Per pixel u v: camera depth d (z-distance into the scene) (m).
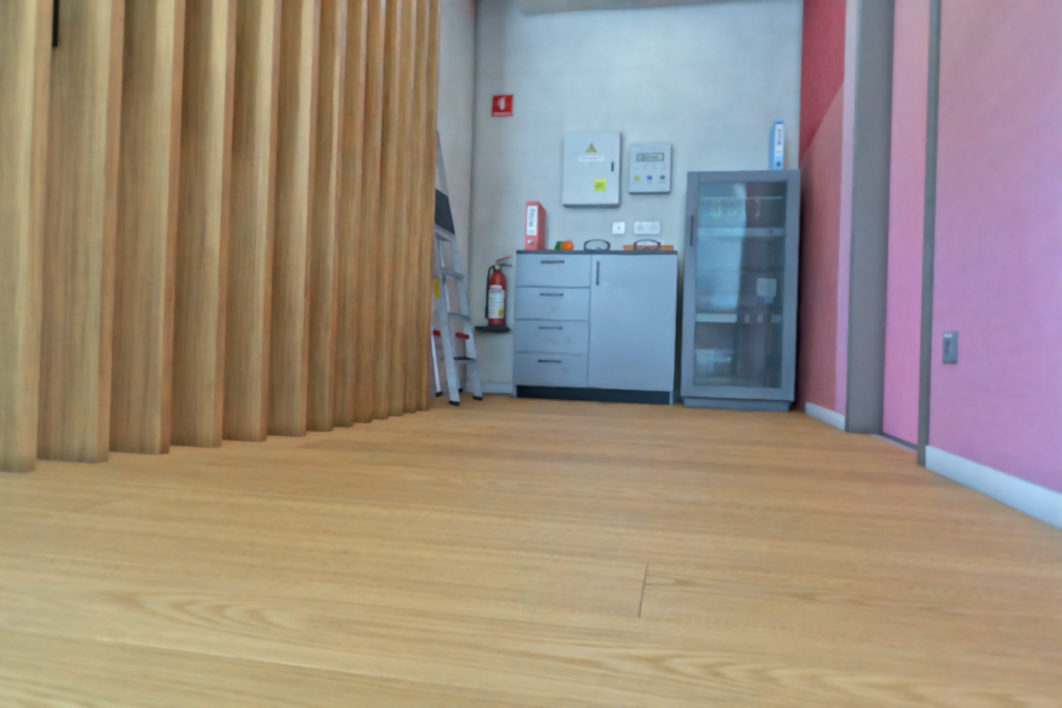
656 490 1.551
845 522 1.300
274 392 2.270
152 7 1.830
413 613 0.789
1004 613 0.848
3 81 1.538
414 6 3.053
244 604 0.800
